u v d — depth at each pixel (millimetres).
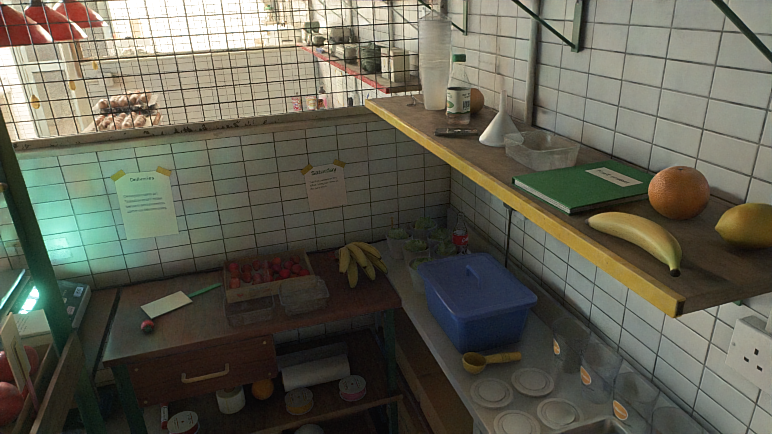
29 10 2021
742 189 801
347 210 1811
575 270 1247
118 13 5715
